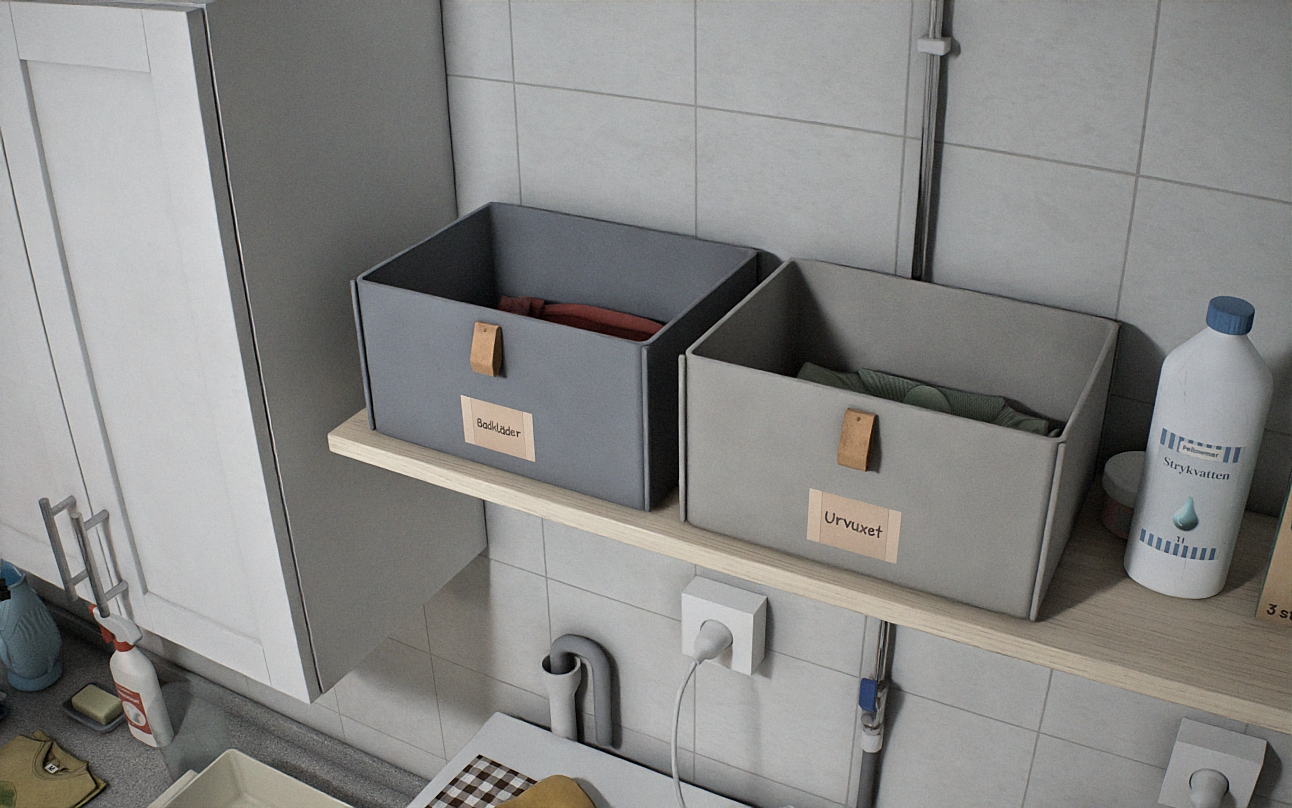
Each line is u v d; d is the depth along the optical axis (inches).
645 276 49.51
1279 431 40.76
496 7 48.62
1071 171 40.64
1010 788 53.04
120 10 40.04
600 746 64.88
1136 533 38.63
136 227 44.83
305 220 45.79
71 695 81.39
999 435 35.43
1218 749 45.64
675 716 53.20
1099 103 39.22
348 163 47.15
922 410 36.34
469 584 64.23
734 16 44.07
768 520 40.78
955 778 54.29
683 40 45.44
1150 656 36.10
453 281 50.46
